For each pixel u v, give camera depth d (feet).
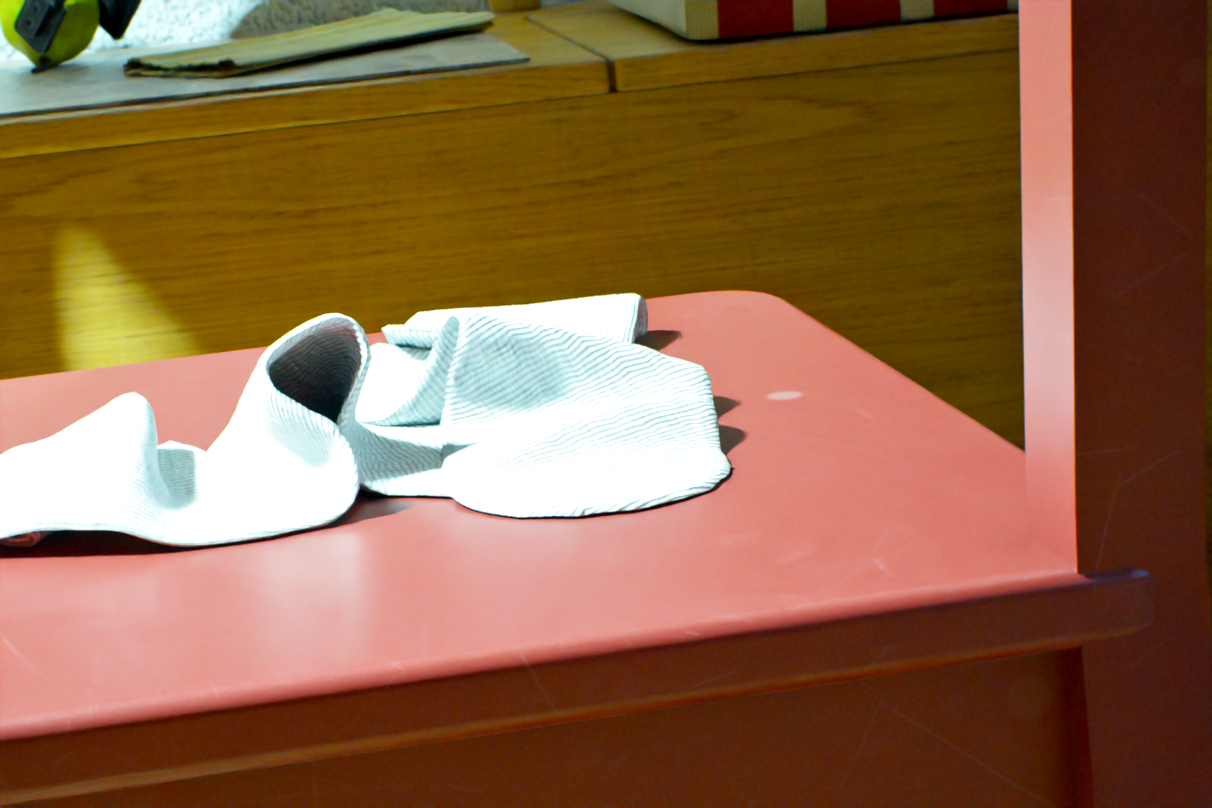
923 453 3.053
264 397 3.059
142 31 7.816
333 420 3.326
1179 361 2.585
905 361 6.900
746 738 2.628
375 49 7.110
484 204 6.696
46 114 6.525
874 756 2.654
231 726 2.503
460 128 6.654
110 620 2.731
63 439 3.153
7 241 6.572
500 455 3.070
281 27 7.861
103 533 3.039
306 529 2.977
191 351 6.675
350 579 2.791
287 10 7.854
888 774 2.659
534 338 3.286
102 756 2.488
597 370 3.302
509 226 6.713
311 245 6.663
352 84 6.553
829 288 6.841
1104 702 2.643
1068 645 2.632
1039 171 2.586
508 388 3.277
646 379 3.306
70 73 7.209
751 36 6.683
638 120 6.704
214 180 6.605
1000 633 2.613
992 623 2.610
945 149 6.811
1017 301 6.907
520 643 2.554
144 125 6.495
